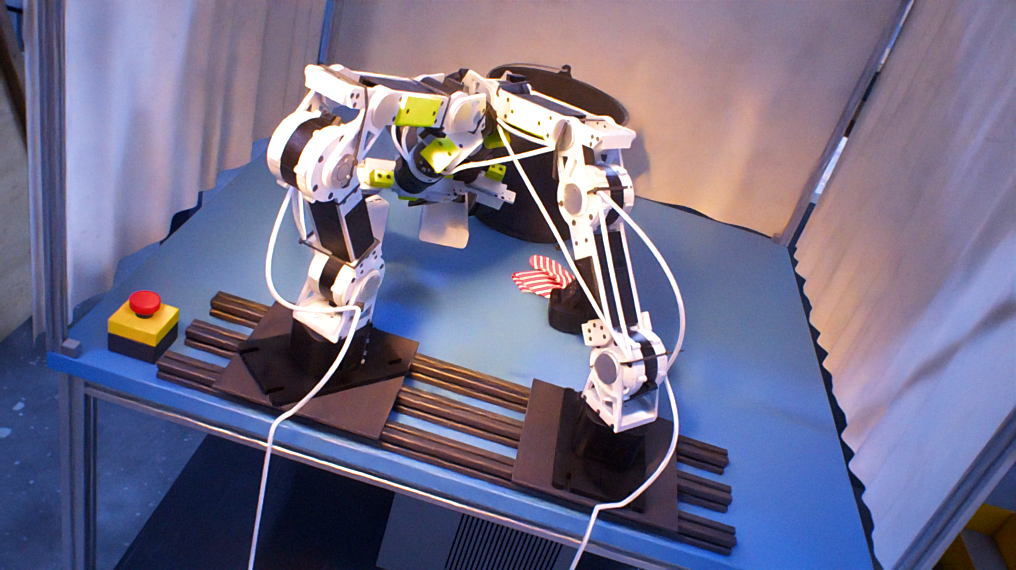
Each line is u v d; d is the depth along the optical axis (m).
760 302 1.805
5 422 2.150
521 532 1.688
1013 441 0.993
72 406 1.224
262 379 1.150
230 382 1.144
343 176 0.964
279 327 1.265
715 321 1.690
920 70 1.642
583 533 1.169
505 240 1.739
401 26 1.991
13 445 2.099
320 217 1.062
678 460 1.302
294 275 1.448
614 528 1.157
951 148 1.422
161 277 1.350
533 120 1.195
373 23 1.985
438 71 2.029
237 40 1.542
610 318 1.143
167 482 2.129
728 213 2.088
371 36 2.001
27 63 0.958
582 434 1.174
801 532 1.247
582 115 1.195
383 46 2.010
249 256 1.460
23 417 2.178
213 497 1.840
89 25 1.050
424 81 1.133
